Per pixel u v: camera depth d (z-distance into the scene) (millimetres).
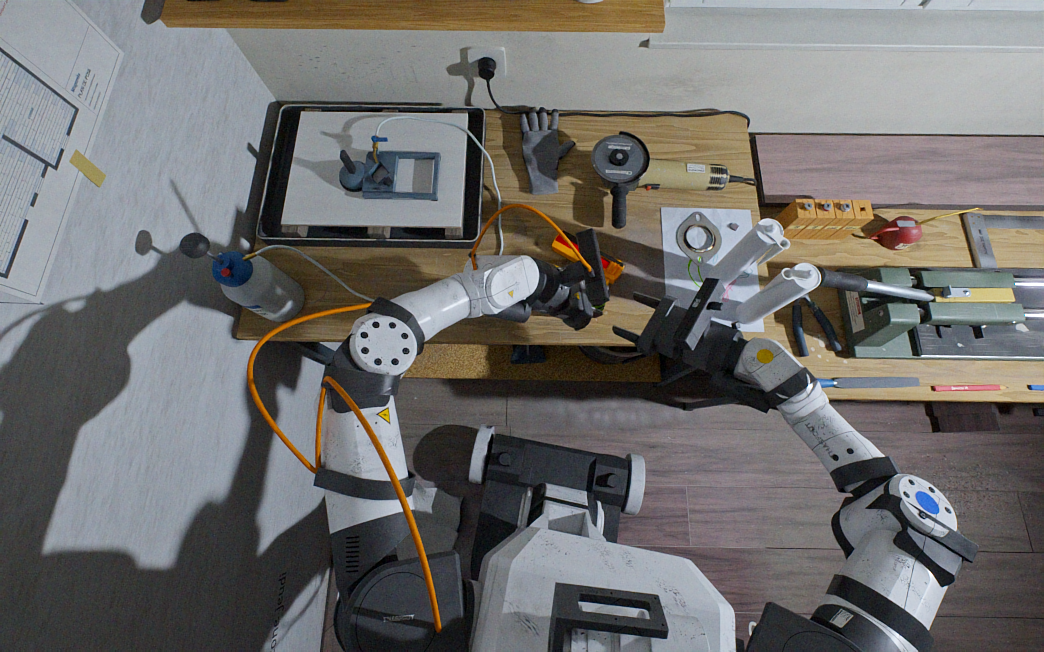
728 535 1723
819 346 1143
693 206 1149
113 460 766
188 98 922
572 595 390
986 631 1634
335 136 1140
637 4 802
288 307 1024
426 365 1779
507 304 721
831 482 1774
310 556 1473
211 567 1009
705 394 1869
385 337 574
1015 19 1049
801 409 716
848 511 668
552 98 1215
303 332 1060
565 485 1593
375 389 548
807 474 1783
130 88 788
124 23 775
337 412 536
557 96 1208
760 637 489
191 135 931
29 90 628
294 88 1195
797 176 1237
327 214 1080
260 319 1069
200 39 952
